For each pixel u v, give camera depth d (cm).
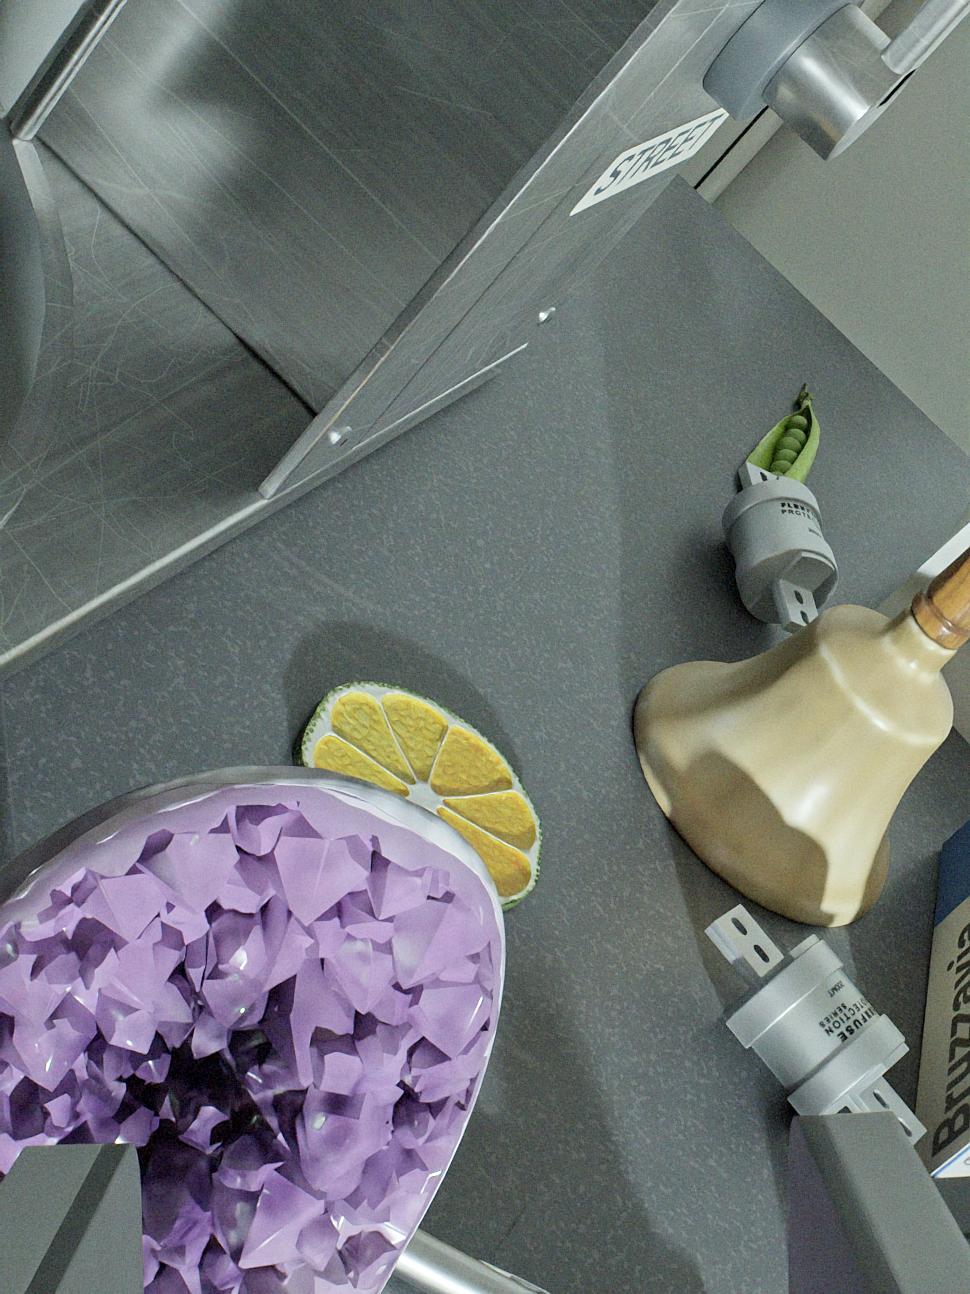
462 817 48.5
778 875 54.3
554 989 47.1
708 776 54.5
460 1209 41.0
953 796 64.7
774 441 72.2
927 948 58.2
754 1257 45.6
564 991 47.3
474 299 50.8
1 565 42.4
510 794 50.2
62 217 51.6
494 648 54.2
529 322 59.9
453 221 50.8
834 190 100.2
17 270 46.2
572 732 54.0
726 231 82.0
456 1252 39.1
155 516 46.6
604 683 56.4
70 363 45.6
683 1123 47.0
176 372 50.6
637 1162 45.2
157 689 45.1
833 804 54.7
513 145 49.9
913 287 100.6
